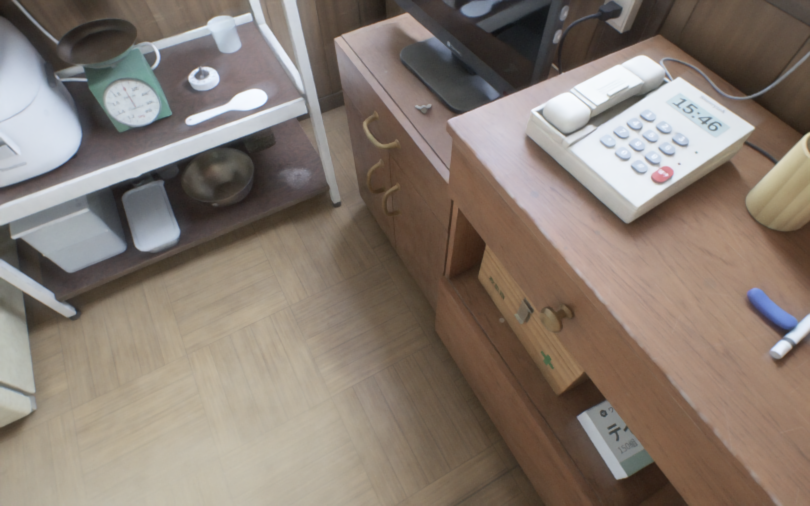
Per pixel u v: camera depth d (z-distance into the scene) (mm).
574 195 566
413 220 1117
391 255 1488
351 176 1665
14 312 1299
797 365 452
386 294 1415
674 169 529
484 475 1149
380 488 1137
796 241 528
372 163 1227
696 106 567
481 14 807
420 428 1209
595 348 562
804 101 609
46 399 1261
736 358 457
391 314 1380
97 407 1248
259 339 1344
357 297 1411
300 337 1346
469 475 1149
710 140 543
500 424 1106
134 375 1293
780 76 621
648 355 462
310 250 1502
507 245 655
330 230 1543
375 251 1497
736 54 659
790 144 606
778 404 433
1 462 1179
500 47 806
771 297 491
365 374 1286
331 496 1129
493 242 693
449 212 880
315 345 1332
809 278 502
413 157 926
